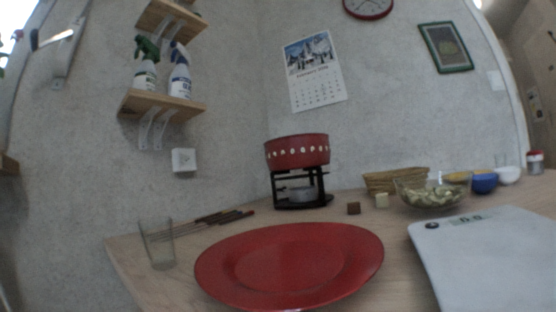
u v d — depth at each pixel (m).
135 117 0.376
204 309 0.112
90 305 0.185
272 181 0.543
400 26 0.576
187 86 0.432
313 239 0.237
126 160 0.359
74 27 0.170
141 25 0.360
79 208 0.239
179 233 0.325
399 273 0.124
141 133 0.397
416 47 0.555
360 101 0.706
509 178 0.189
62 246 0.180
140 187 0.384
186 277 0.163
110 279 0.256
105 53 0.293
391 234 0.211
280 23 0.894
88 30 0.231
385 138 0.660
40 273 0.108
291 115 0.874
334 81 0.754
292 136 0.459
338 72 0.742
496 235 0.081
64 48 0.165
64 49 0.166
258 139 0.852
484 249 0.077
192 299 0.124
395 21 0.584
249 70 0.856
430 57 0.528
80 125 0.256
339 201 0.504
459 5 0.384
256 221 0.404
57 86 0.190
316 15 0.781
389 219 0.271
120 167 0.343
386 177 0.442
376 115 0.675
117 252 0.208
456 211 0.206
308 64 0.813
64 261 0.173
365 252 0.153
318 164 0.471
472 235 0.104
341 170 0.757
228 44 0.734
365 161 0.704
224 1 0.723
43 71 0.149
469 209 0.192
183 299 0.122
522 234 0.056
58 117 0.204
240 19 0.832
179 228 0.376
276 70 0.913
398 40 0.593
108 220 0.296
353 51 0.704
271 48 0.927
